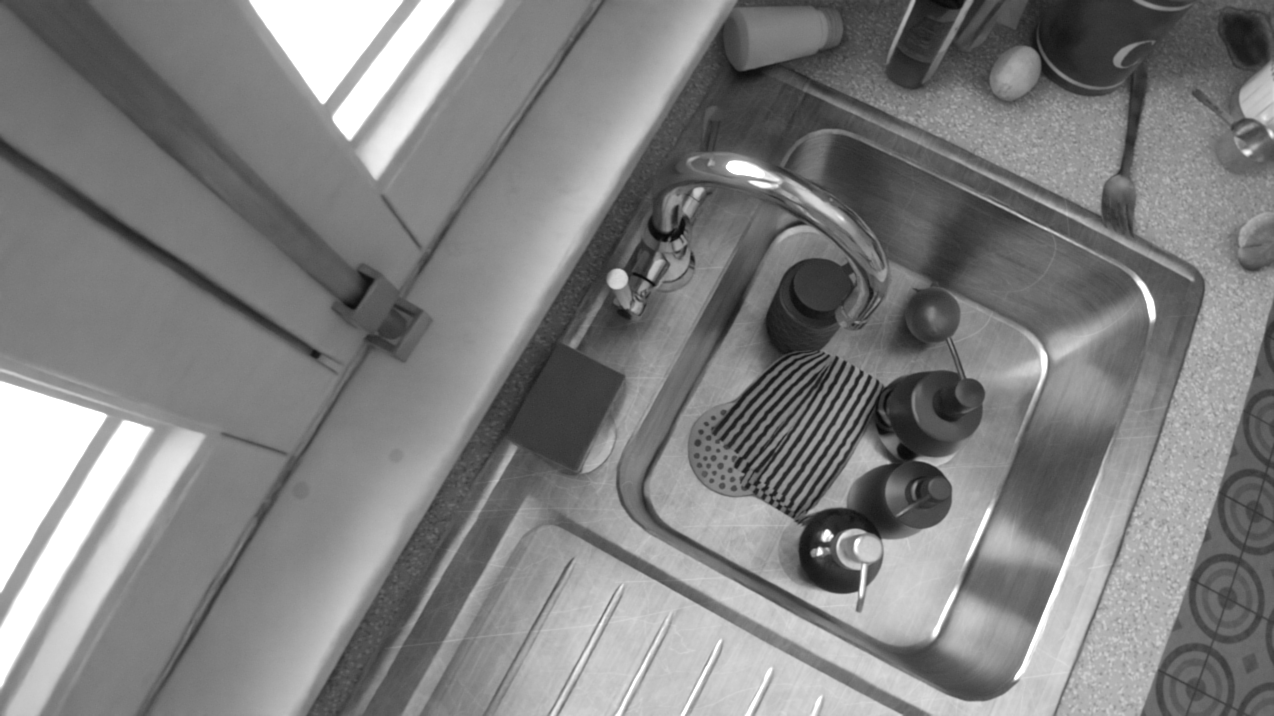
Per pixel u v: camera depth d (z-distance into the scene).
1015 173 0.697
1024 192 0.688
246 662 0.402
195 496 0.329
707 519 0.782
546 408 0.604
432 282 0.461
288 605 0.411
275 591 0.413
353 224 0.346
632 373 0.647
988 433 0.802
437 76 0.367
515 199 0.475
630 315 0.604
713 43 0.737
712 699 0.583
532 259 0.464
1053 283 0.742
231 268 0.284
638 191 0.695
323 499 0.426
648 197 0.689
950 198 0.713
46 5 0.161
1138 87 0.717
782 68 0.724
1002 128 0.710
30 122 0.180
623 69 0.500
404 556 0.611
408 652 0.588
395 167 0.359
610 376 0.611
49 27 0.166
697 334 0.691
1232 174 0.696
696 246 0.677
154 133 0.215
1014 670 0.588
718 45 0.737
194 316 0.276
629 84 0.496
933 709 0.572
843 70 0.728
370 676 0.582
